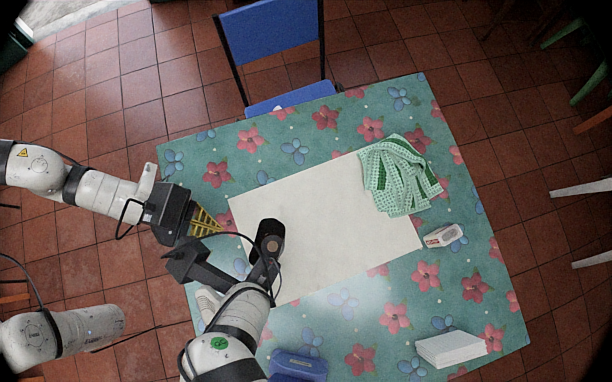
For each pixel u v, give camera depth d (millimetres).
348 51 1710
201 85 1672
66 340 485
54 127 1635
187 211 562
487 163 1551
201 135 794
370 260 717
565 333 1345
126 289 1429
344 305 695
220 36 857
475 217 737
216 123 1618
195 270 456
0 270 1449
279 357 629
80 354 1357
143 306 1411
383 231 732
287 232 734
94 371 1339
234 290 433
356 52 1708
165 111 1640
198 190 761
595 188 1245
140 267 1453
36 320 441
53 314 491
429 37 1732
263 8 827
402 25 1752
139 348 1367
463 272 707
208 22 1773
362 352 672
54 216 1515
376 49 1712
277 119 801
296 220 740
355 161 772
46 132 1630
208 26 1766
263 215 744
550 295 1392
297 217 742
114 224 1502
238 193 758
